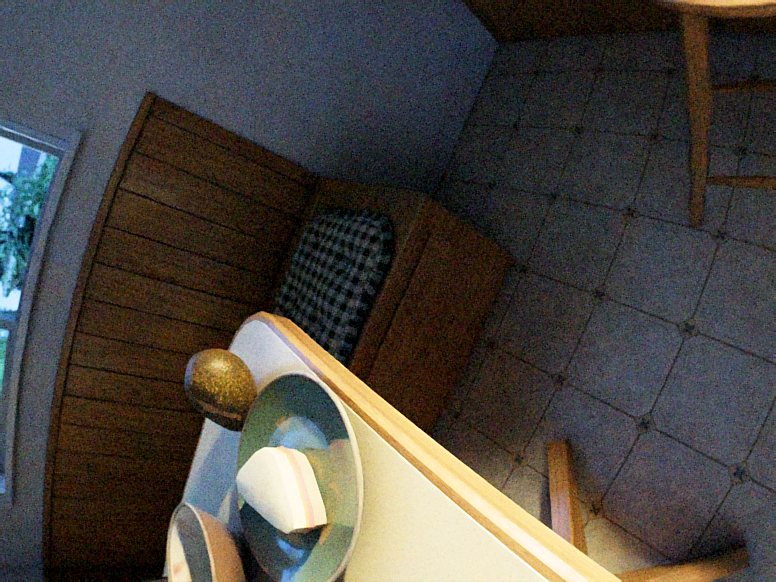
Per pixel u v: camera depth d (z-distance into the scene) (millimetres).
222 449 454
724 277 659
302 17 874
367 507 266
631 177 858
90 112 679
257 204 983
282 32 863
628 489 703
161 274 890
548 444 833
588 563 172
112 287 824
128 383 916
